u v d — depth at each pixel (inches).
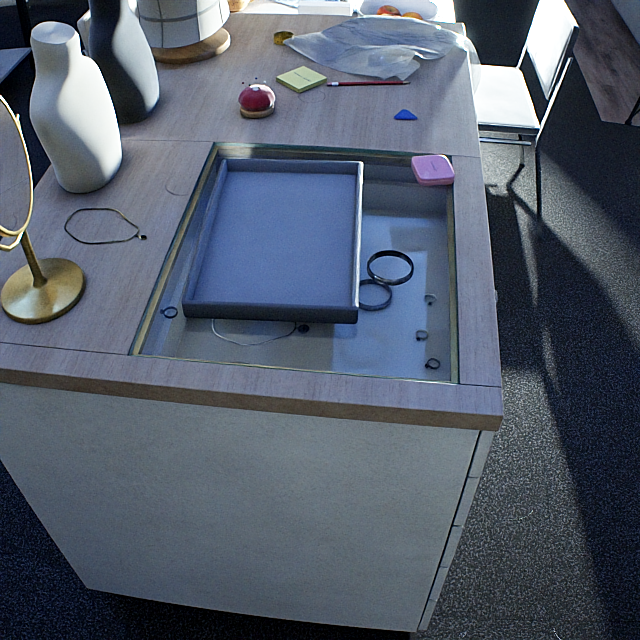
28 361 36.13
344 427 36.23
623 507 67.90
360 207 42.62
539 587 62.56
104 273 40.72
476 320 37.64
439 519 42.21
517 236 97.21
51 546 66.09
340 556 47.63
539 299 88.62
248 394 34.55
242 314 37.58
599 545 65.16
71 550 54.01
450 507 40.99
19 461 44.05
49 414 39.18
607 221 99.69
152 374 35.44
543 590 62.32
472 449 36.35
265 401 34.77
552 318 86.30
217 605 58.21
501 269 92.54
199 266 40.13
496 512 68.30
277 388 34.73
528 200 103.00
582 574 63.17
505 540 66.14
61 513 48.95
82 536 51.45
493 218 99.99
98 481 44.28
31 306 38.23
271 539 46.96
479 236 42.43
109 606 61.95
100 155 44.92
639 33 136.50
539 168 87.69
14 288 39.28
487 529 67.05
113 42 46.88
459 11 154.52
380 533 44.40
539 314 86.80
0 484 70.88
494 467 71.90
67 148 42.62
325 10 71.75
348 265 40.37
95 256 41.79
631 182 106.77
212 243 41.92
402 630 57.49
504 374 80.35
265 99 51.41
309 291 38.97
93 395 37.10
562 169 108.83
